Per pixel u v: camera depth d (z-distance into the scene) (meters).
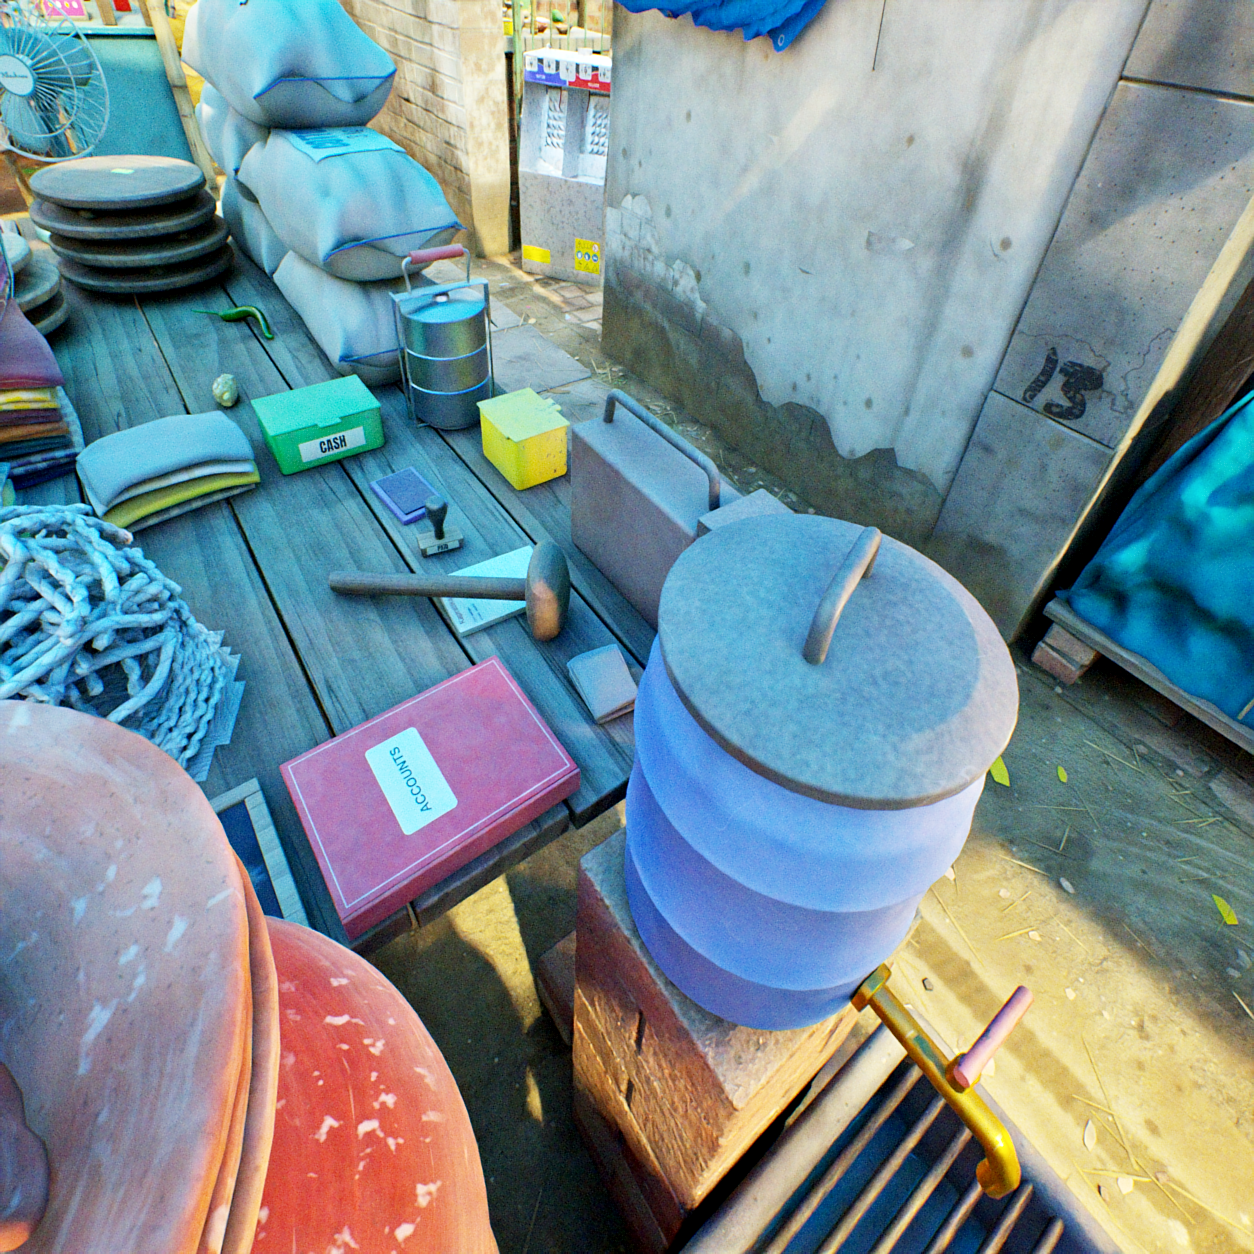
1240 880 1.404
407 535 0.869
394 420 1.062
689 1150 0.590
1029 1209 0.683
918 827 0.353
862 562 0.368
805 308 2.005
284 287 1.255
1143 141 1.256
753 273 2.122
